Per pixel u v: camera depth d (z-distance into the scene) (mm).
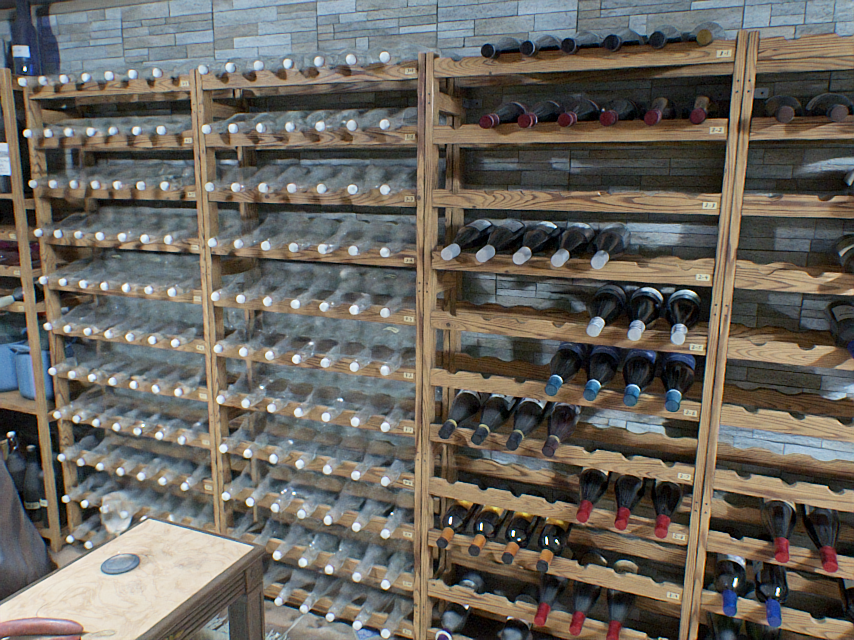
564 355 1767
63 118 2358
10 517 2165
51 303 2377
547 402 1908
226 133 1949
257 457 2124
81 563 1720
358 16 2008
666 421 1867
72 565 1711
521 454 1766
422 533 1929
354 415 1951
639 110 1708
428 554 1944
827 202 1394
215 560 1741
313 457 2012
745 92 1413
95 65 2440
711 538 1612
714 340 1526
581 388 1671
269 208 2256
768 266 1627
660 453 1885
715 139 1454
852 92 1562
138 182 2020
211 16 2206
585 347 1863
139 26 2328
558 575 1788
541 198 1625
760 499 1702
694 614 1658
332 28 2045
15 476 2614
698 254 1755
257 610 1833
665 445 1801
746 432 1791
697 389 1743
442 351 2021
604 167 1811
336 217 2157
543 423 1926
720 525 1859
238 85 1904
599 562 1940
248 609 1786
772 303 1708
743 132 1428
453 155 1898
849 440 1457
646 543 1871
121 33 2362
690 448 1777
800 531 1707
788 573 1737
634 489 1739
